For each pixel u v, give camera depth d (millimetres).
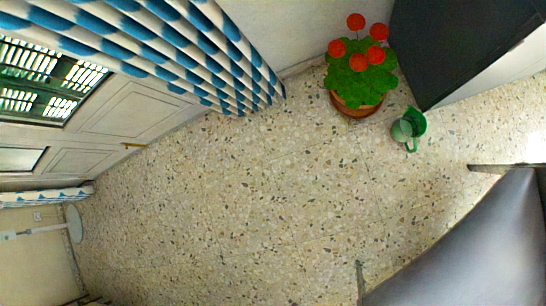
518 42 200
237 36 504
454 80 462
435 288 416
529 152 627
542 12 118
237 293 1071
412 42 603
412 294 449
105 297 1502
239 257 1066
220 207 1097
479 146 728
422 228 810
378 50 483
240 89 747
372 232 878
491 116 703
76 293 1519
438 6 377
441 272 430
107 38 316
